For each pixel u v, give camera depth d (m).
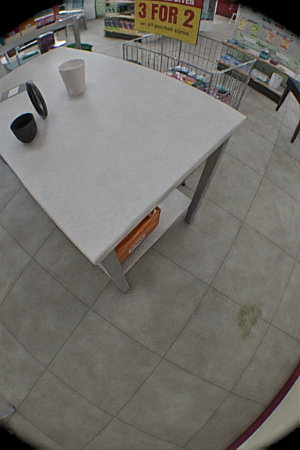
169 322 1.056
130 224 0.420
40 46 0.950
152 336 1.027
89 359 0.964
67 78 0.507
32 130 0.463
